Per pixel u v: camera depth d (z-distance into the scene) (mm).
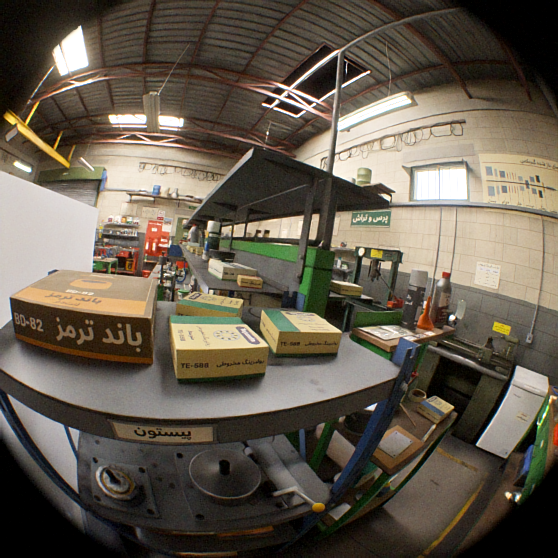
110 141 4453
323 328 304
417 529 400
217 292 1331
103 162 4978
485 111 1358
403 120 2756
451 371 1966
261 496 296
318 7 998
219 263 722
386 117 3096
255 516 236
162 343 242
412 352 268
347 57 2145
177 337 194
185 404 150
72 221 518
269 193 901
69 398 90
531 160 948
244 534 307
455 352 1830
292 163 539
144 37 1069
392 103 1627
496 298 1675
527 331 1218
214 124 4817
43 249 329
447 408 670
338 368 264
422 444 525
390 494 722
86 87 1662
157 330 273
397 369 271
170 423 128
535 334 1098
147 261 6343
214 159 6848
